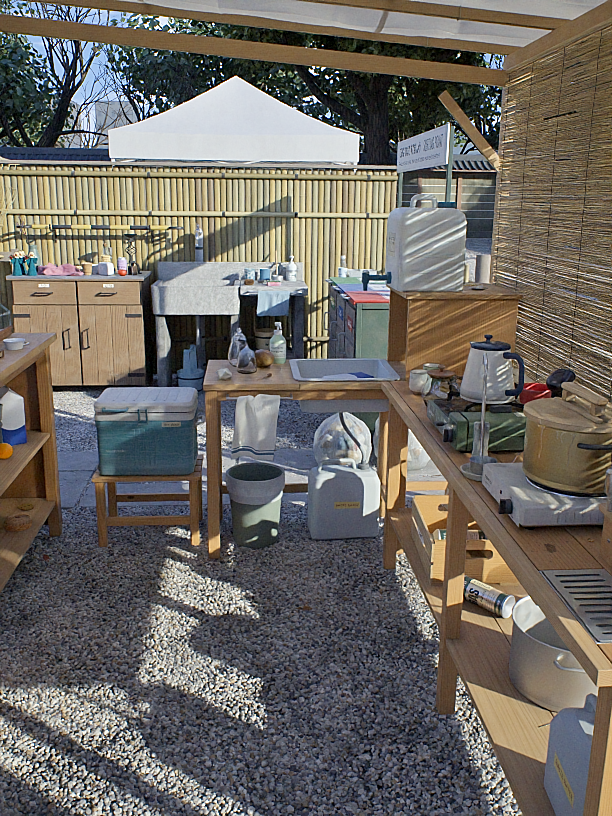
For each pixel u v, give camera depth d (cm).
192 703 221.7
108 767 194.4
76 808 181.1
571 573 139.3
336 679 231.5
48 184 571.8
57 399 548.5
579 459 156.0
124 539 327.8
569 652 173.8
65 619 262.6
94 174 569.3
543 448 160.2
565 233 251.4
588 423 155.6
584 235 237.0
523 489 163.3
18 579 288.9
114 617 263.7
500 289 305.3
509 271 305.8
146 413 303.4
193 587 285.2
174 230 586.1
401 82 3027.3
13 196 571.3
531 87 279.0
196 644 249.7
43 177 569.6
